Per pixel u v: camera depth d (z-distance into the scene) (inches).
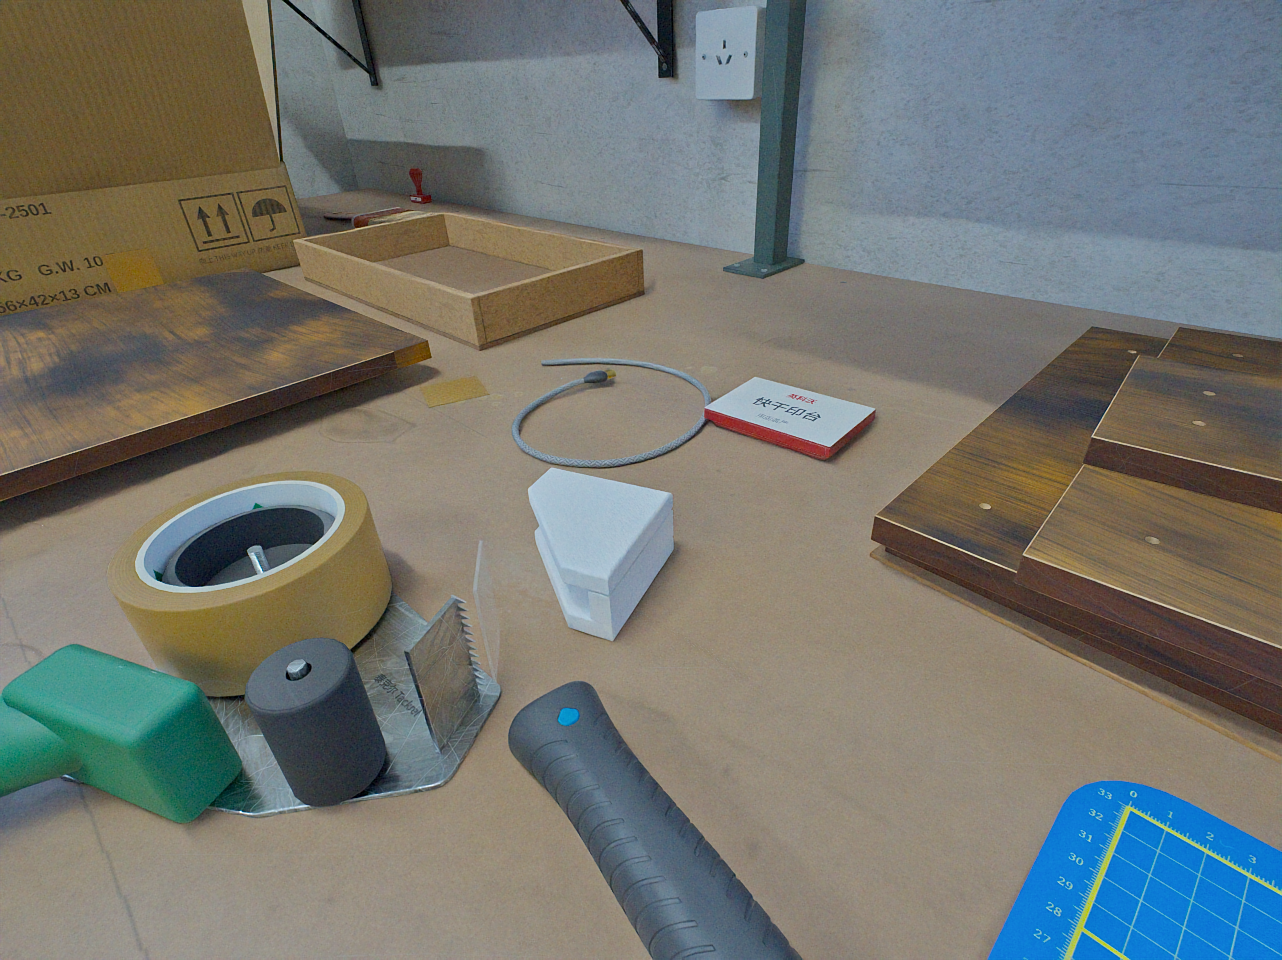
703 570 13.38
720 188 35.01
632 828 7.75
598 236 39.97
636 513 12.54
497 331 24.72
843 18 27.61
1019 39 23.86
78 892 8.66
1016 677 10.79
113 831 9.33
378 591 12.28
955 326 24.30
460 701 10.27
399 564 14.02
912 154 27.78
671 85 34.66
